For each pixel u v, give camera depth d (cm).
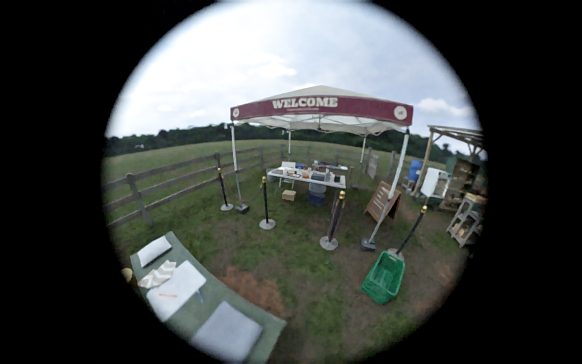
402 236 177.3
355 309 83.6
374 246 156.4
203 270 84.4
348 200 318.7
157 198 247.6
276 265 141.1
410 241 161.8
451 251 112.1
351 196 342.0
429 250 131.9
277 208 273.3
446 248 122.2
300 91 200.9
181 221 190.3
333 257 154.2
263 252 159.6
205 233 175.6
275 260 148.5
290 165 384.7
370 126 284.0
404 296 81.6
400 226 204.7
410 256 132.9
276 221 229.9
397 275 98.5
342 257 153.0
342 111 121.1
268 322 55.1
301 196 334.0
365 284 98.6
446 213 223.0
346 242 180.4
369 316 73.2
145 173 146.0
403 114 94.9
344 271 131.2
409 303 71.7
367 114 111.3
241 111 169.8
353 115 117.9
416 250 140.3
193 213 221.3
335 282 117.7
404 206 280.8
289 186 396.2
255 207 271.1
